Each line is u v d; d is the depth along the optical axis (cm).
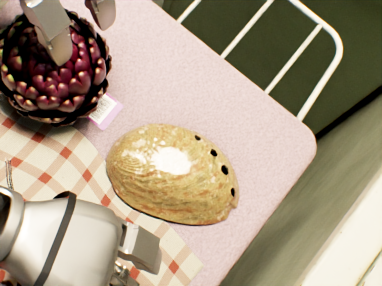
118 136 72.2
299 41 109.9
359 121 105.9
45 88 64.1
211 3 119.7
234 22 119.4
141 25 75.8
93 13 62.3
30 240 48.8
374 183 52.0
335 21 99.0
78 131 71.5
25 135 70.5
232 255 71.0
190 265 69.9
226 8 117.5
